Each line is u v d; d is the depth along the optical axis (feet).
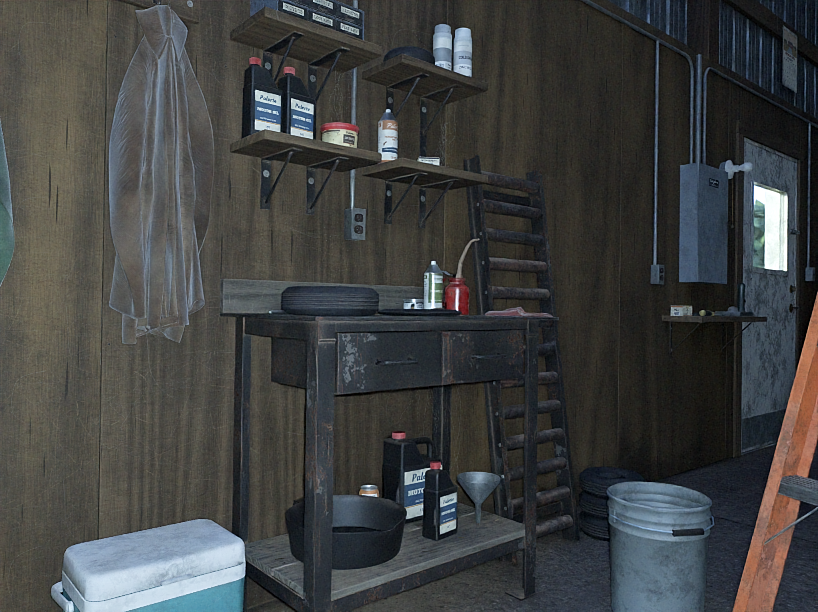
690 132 12.210
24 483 5.158
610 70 10.521
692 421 12.367
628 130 10.875
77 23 5.397
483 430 8.604
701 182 11.831
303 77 6.803
